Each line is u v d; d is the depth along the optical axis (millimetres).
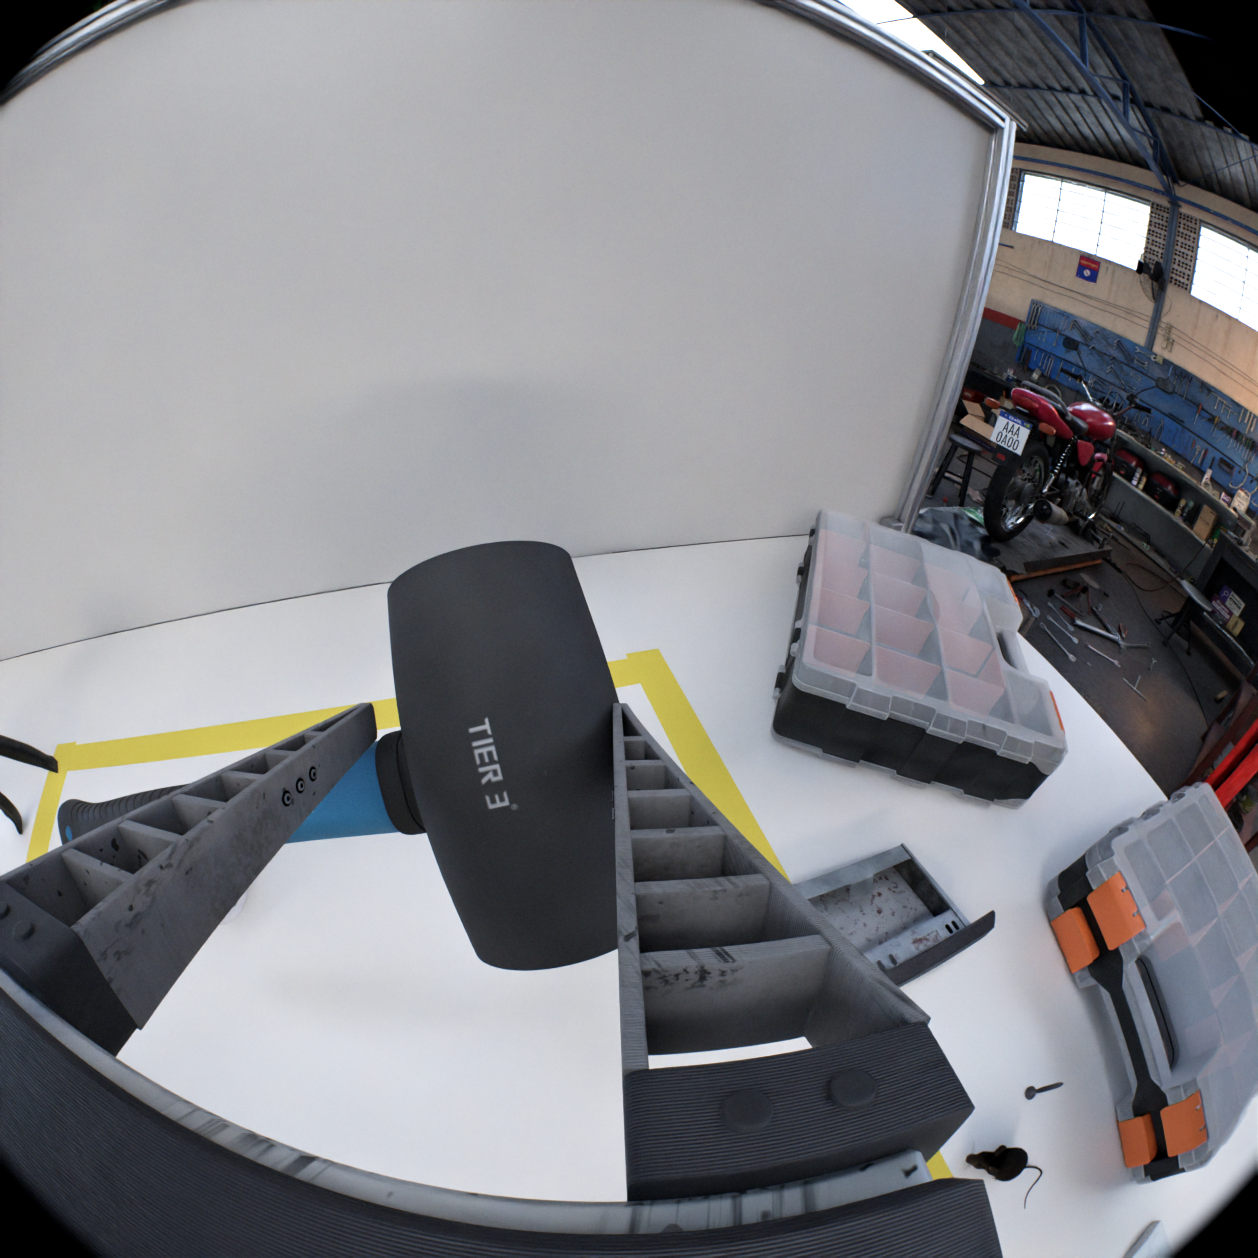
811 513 772
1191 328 2575
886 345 617
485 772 124
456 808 125
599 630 568
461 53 255
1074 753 481
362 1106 200
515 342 477
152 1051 169
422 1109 209
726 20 278
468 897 125
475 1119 211
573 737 132
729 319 533
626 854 74
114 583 428
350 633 521
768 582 677
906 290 566
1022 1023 254
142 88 122
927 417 724
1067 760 472
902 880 361
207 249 287
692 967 51
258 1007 230
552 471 587
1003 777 388
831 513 653
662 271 474
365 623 535
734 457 660
